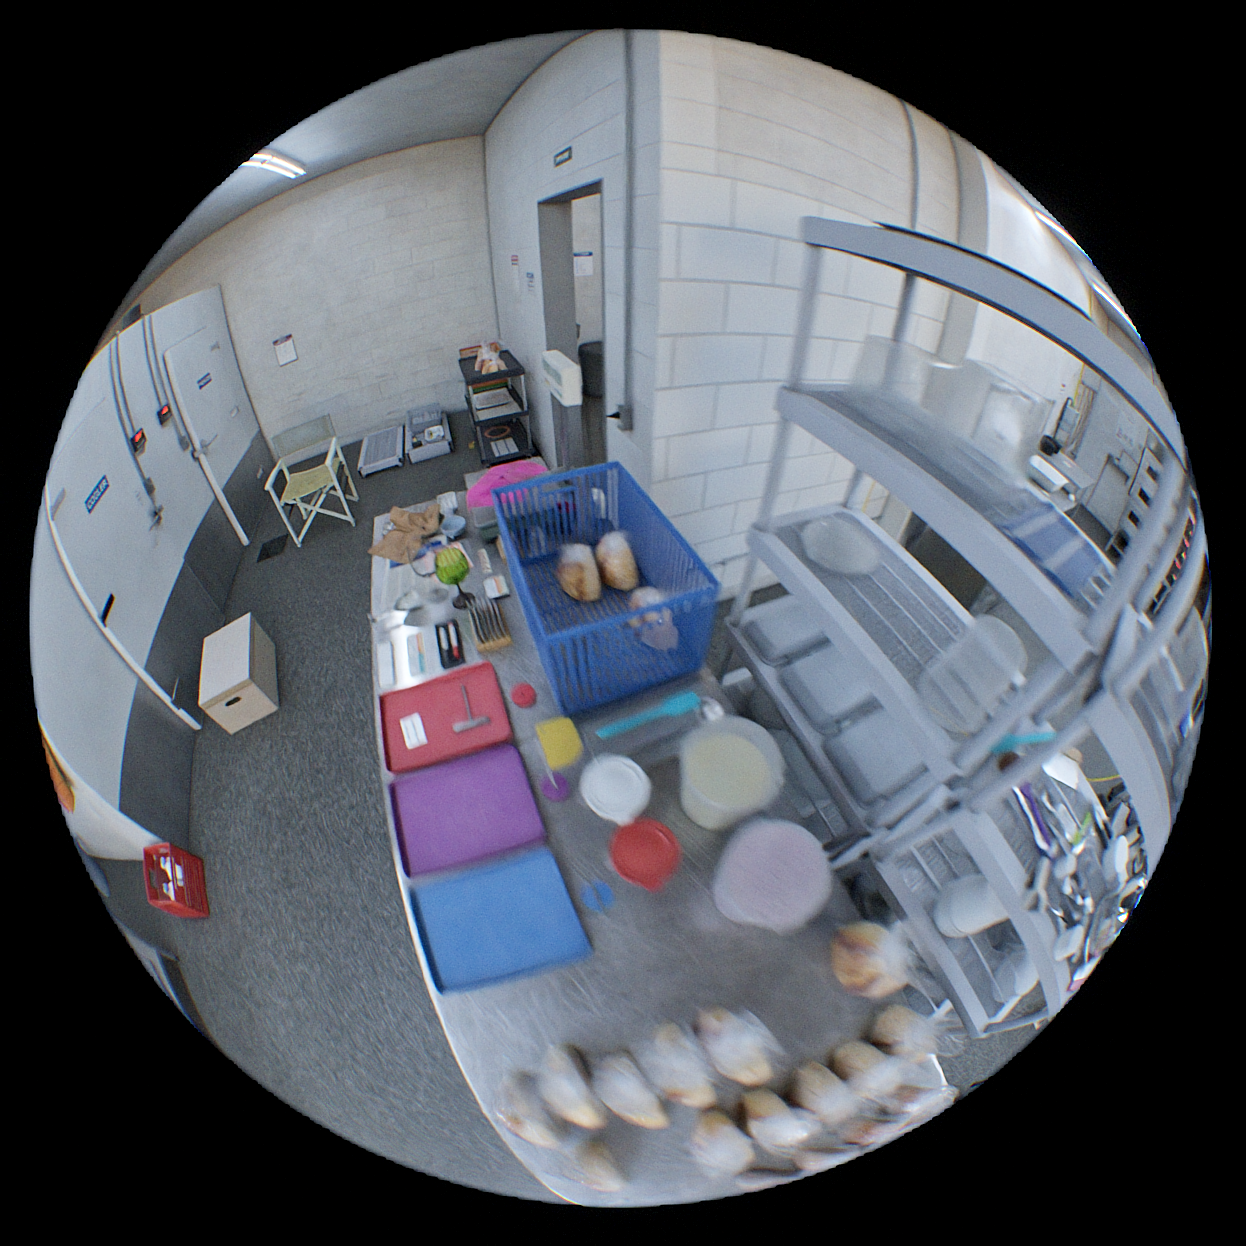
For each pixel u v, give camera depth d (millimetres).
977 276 374
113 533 1226
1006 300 351
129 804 1012
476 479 1690
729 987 665
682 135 765
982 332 1473
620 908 789
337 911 1377
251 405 3352
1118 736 333
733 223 1054
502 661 1209
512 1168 586
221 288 2203
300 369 3406
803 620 1512
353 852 1572
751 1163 311
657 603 916
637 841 773
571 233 2041
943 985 726
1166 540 334
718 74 532
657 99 646
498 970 686
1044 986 347
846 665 1378
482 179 2743
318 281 2833
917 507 699
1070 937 359
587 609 1336
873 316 1481
